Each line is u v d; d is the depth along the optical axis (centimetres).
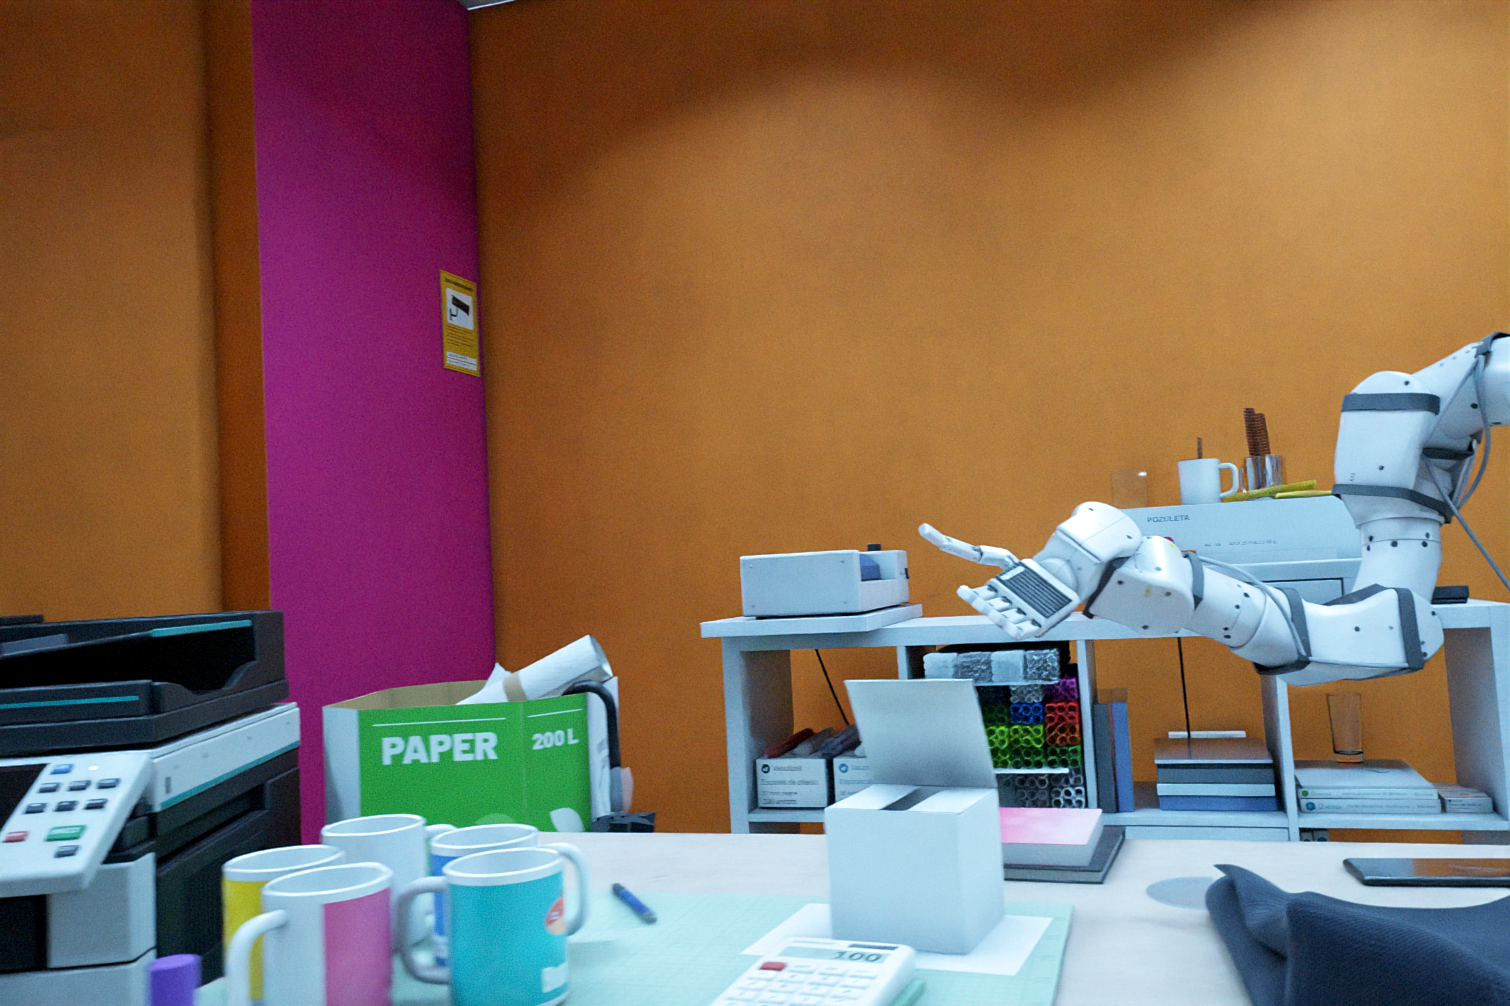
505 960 83.9
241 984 78.6
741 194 334.1
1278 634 145.1
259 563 263.6
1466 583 279.9
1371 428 153.5
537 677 211.3
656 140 342.1
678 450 336.4
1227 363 296.4
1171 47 303.2
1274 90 295.9
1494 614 223.2
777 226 330.8
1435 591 234.1
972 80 317.1
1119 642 300.9
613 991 88.9
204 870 163.8
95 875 139.9
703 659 331.9
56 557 236.5
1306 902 74.2
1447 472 156.4
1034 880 114.7
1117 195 305.4
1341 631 144.5
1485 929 91.0
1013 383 310.9
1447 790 236.8
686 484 335.4
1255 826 233.4
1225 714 293.3
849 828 96.9
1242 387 295.2
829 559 248.4
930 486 315.9
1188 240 300.1
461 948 84.6
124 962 141.3
